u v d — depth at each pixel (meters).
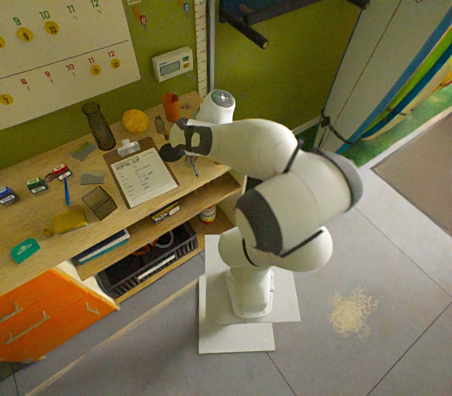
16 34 0.844
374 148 2.489
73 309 1.276
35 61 0.920
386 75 1.565
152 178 1.125
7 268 0.916
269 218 0.392
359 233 2.031
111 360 1.552
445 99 2.892
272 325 1.679
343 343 1.640
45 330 1.260
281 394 1.497
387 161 2.408
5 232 0.983
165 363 1.553
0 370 1.514
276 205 0.398
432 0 1.274
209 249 1.094
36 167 1.140
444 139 2.575
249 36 1.079
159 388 1.491
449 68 1.917
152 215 1.262
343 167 0.423
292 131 2.449
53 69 0.968
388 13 1.473
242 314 0.970
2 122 0.994
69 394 1.465
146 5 1.011
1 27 0.814
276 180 0.425
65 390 1.474
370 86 1.676
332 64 2.064
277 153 0.436
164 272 1.710
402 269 1.896
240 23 1.101
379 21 1.531
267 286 0.938
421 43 1.364
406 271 1.890
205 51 1.295
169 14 1.084
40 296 1.038
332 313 1.728
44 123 1.100
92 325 1.643
